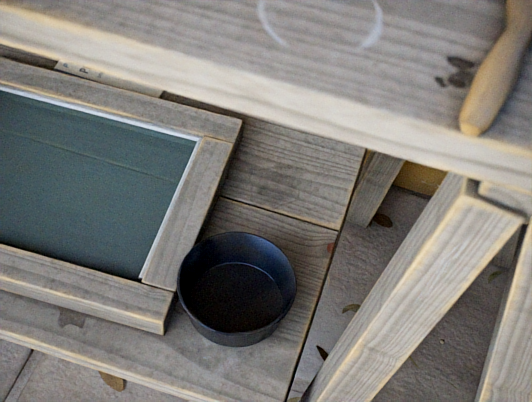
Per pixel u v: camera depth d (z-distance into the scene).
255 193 1.055
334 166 1.088
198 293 0.966
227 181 1.062
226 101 0.503
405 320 0.686
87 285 0.929
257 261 0.984
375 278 1.350
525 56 0.504
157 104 1.087
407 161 1.403
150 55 0.492
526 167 0.471
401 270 0.661
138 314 0.914
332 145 1.108
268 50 0.492
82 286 0.928
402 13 0.518
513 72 0.475
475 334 1.305
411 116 0.470
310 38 0.500
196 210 0.997
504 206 0.552
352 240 1.388
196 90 0.504
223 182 1.054
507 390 0.728
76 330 0.930
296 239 1.020
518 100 0.483
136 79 0.512
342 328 1.294
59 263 0.943
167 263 0.953
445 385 1.253
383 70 0.489
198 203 1.003
